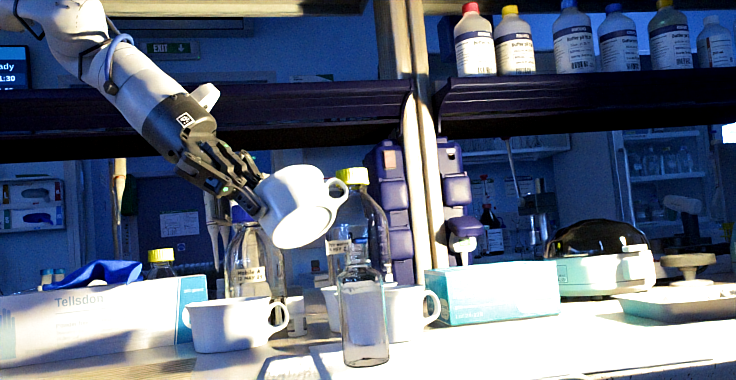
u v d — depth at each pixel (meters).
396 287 0.726
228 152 0.747
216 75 3.783
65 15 0.738
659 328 0.601
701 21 4.585
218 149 0.730
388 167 1.160
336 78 3.954
